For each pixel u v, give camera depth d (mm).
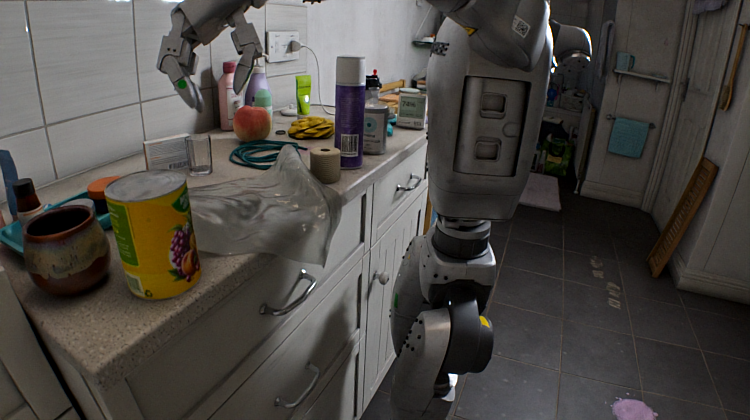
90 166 633
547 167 3408
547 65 424
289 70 1142
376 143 750
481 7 320
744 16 1405
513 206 528
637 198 2757
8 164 394
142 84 701
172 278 331
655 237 2323
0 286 255
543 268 1966
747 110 1380
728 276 1642
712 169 1570
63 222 346
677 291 1757
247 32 398
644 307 1646
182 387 386
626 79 2519
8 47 450
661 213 2452
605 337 1471
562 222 2488
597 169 2838
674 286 1798
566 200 2843
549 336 1492
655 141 2569
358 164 682
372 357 1016
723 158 1521
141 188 313
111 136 663
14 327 269
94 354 260
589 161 2857
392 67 1891
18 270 342
